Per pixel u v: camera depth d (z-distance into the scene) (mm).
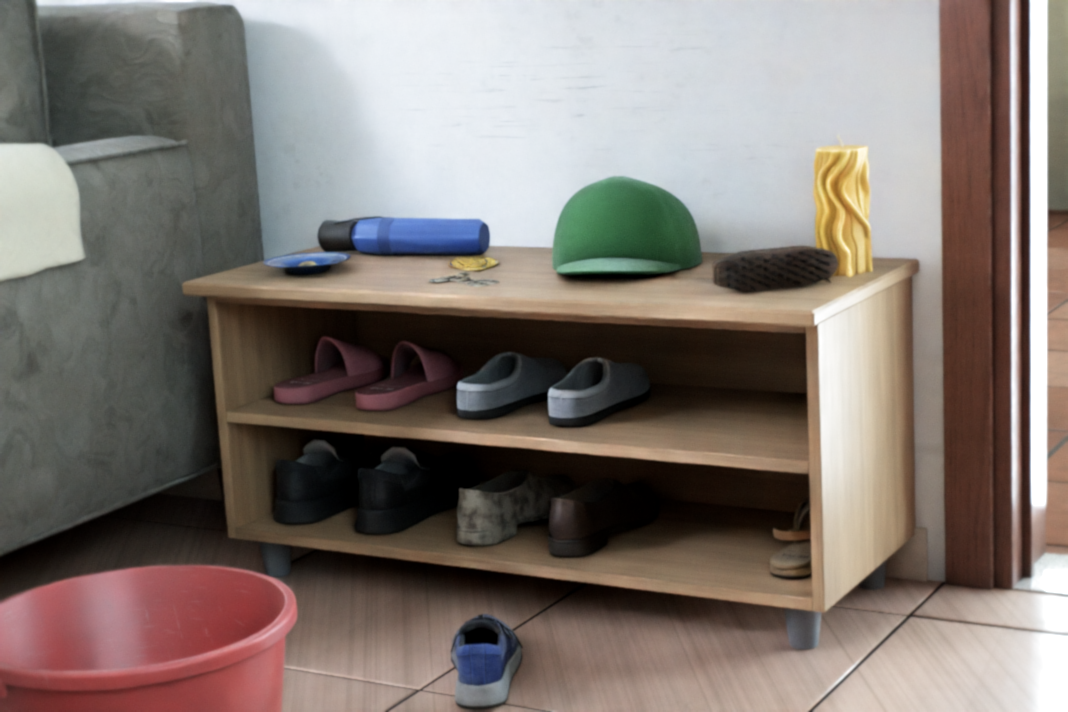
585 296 2290
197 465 2779
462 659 2164
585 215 2419
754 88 2488
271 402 2651
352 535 2583
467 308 2344
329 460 2760
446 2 2685
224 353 2604
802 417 2407
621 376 2496
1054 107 5590
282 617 1694
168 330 2684
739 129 2510
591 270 2340
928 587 2482
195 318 2735
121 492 2634
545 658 2310
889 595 2460
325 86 2814
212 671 1620
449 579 2622
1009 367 2397
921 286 2433
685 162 2557
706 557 2409
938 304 2427
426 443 2849
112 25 2742
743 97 2498
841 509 2261
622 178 2432
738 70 2494
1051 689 2132
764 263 2256
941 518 2484
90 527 2961
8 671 1604
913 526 2493
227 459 2628
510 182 2695
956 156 2364
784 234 2509
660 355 2627
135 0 2953
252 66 2871
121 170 2594
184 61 2700
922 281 2431
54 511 2516
